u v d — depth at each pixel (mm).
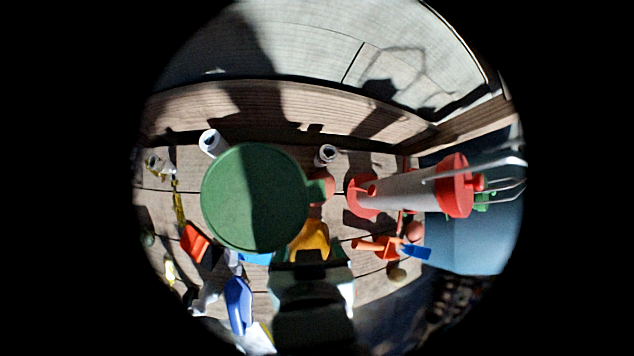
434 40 117
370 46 164
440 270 1595
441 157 831
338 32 135
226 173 155
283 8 88
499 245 173
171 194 194
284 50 164
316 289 94
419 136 353
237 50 139
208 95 151
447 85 207
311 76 227
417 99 283
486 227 232
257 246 152
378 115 262
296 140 535
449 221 361
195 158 230
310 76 227
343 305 78
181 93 121
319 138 536
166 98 110
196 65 129
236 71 179
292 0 78
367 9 94
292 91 187
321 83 258
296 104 221
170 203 189
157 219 163
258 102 201
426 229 453
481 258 226
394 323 1156
